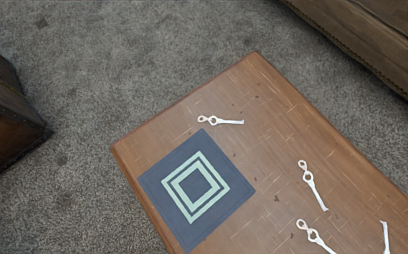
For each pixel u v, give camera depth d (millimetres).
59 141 998
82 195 907
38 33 1242
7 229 868
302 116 588
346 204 504
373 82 1073
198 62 1143
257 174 534
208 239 484
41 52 1185
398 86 921
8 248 841
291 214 499
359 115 1012
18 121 832
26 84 1114
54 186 922
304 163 539
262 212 502
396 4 767
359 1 868
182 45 1184
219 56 1151
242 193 517
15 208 893
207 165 544
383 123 998
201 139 569
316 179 526
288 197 513
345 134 980
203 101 611
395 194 510
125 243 838
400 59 861
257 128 578
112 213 880
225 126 582
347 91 1061
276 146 559
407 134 972
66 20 1269
